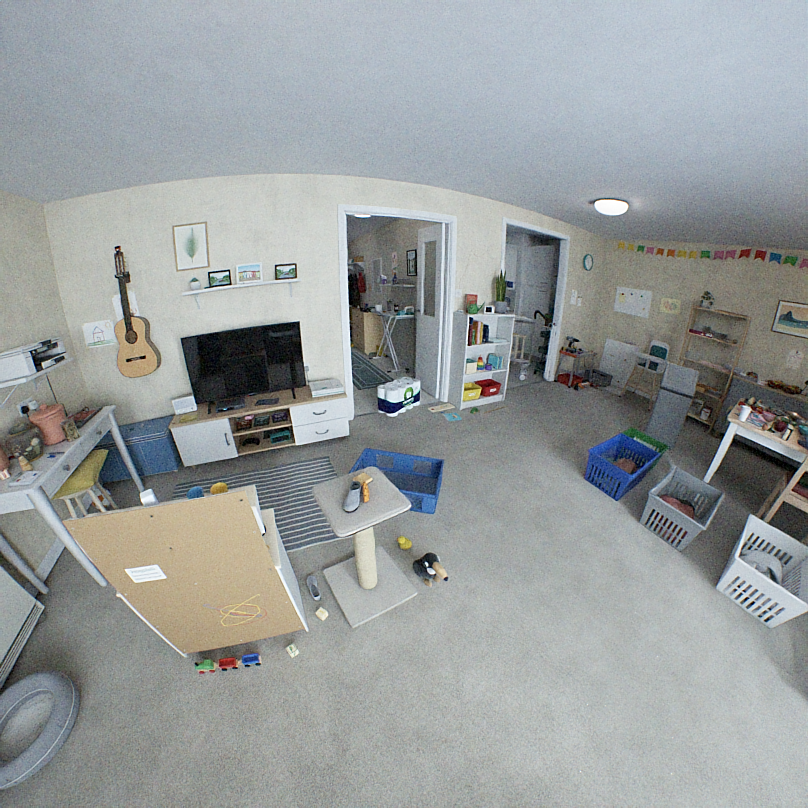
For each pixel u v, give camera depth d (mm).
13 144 589
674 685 667
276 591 899
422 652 1003
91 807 329
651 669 753
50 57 358
